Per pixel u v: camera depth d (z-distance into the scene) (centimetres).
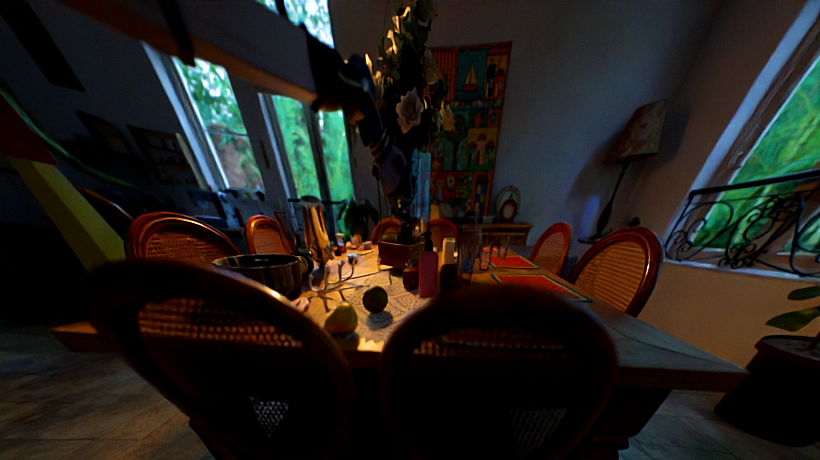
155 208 299.5
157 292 30.4
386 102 80.2
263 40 35.9
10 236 271.7
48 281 287.0
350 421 48.4
